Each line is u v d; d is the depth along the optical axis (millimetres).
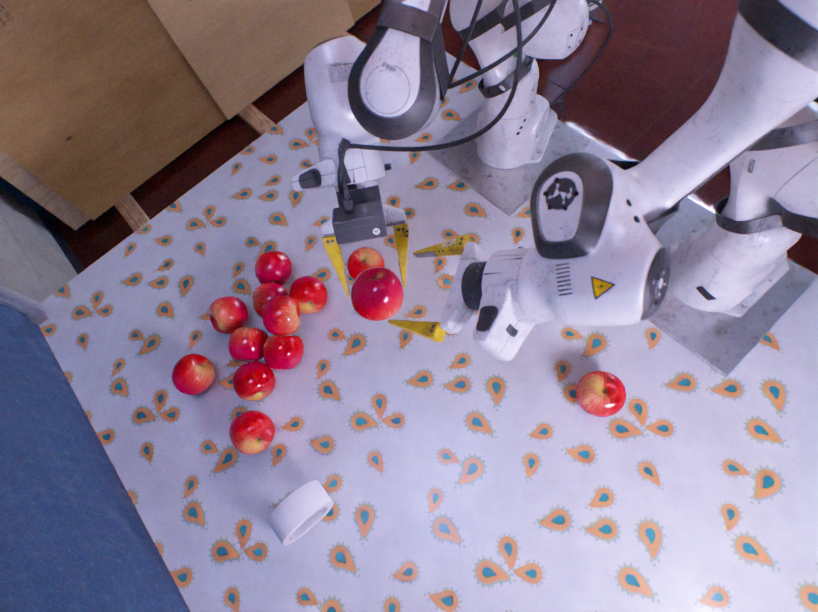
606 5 2426
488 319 507
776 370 842
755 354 859
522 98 932
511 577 776
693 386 853
